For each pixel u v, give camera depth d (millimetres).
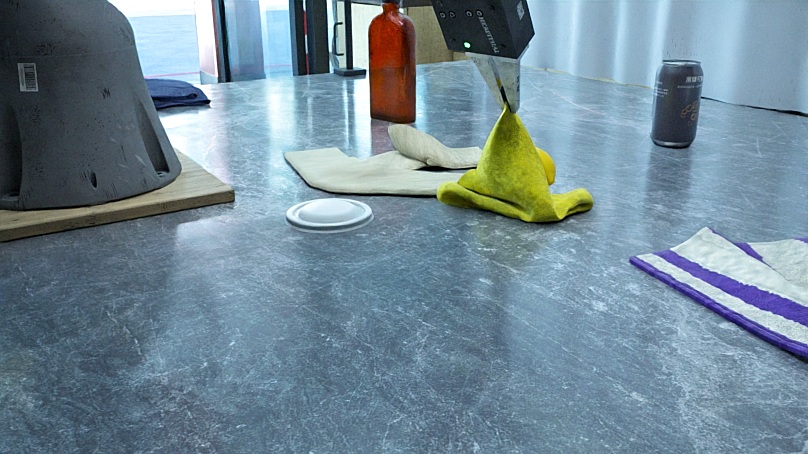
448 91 1560
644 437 443
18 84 785
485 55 762
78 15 796
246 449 435
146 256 715
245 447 437
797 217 807
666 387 494
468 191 839
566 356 532
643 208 839
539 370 515
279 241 750
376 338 559
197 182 894
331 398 484
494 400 481
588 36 1700
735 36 1383
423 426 455
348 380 505
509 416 464
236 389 495
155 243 748
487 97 1492
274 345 551
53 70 786
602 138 1156
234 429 453
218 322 586
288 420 462
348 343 553
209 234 771
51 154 796
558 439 442
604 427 453
